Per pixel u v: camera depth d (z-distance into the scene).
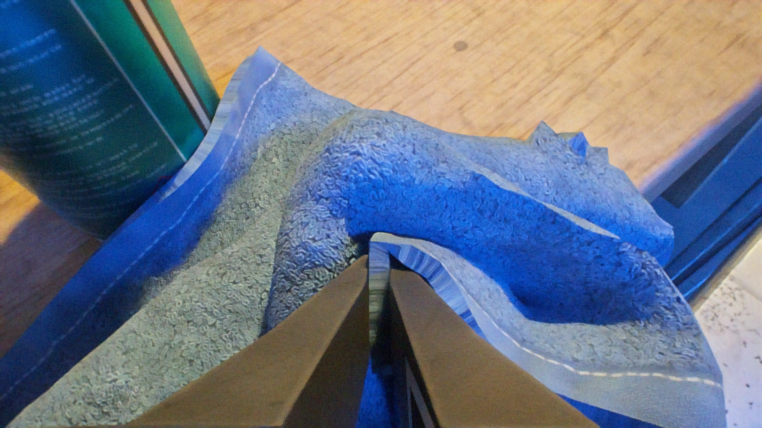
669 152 0.175
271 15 0.220
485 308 0.107
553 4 0.211
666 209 1.151
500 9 0.212
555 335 0.109
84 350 0.149
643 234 0.154
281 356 0.069
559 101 0.188
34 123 0.114
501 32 0.206
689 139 0.177
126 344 0.131
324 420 0.072
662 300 0.102
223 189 0.163
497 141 0.159
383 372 0.103
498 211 0.110
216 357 0.134
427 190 0.110
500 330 0.104
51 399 0.123
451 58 0.202
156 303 0.139
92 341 0.150
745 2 0.204
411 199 0.110
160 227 0.149
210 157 0.151
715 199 1.154
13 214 0.182
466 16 0.212
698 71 0.190
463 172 0.110
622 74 0.192
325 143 0.116
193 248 0.160
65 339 0.148
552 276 0.120
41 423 0.120
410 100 0.193
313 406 0.066
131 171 0.137
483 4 0.214
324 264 0.109
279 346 0.072
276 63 0.181
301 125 0.181
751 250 0.198
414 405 0.071
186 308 0.138
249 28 0.217
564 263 0.115
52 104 0.112
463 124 0.187
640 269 0.104
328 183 0.110
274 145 0.178
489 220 0.112
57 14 0.100
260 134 0.174
